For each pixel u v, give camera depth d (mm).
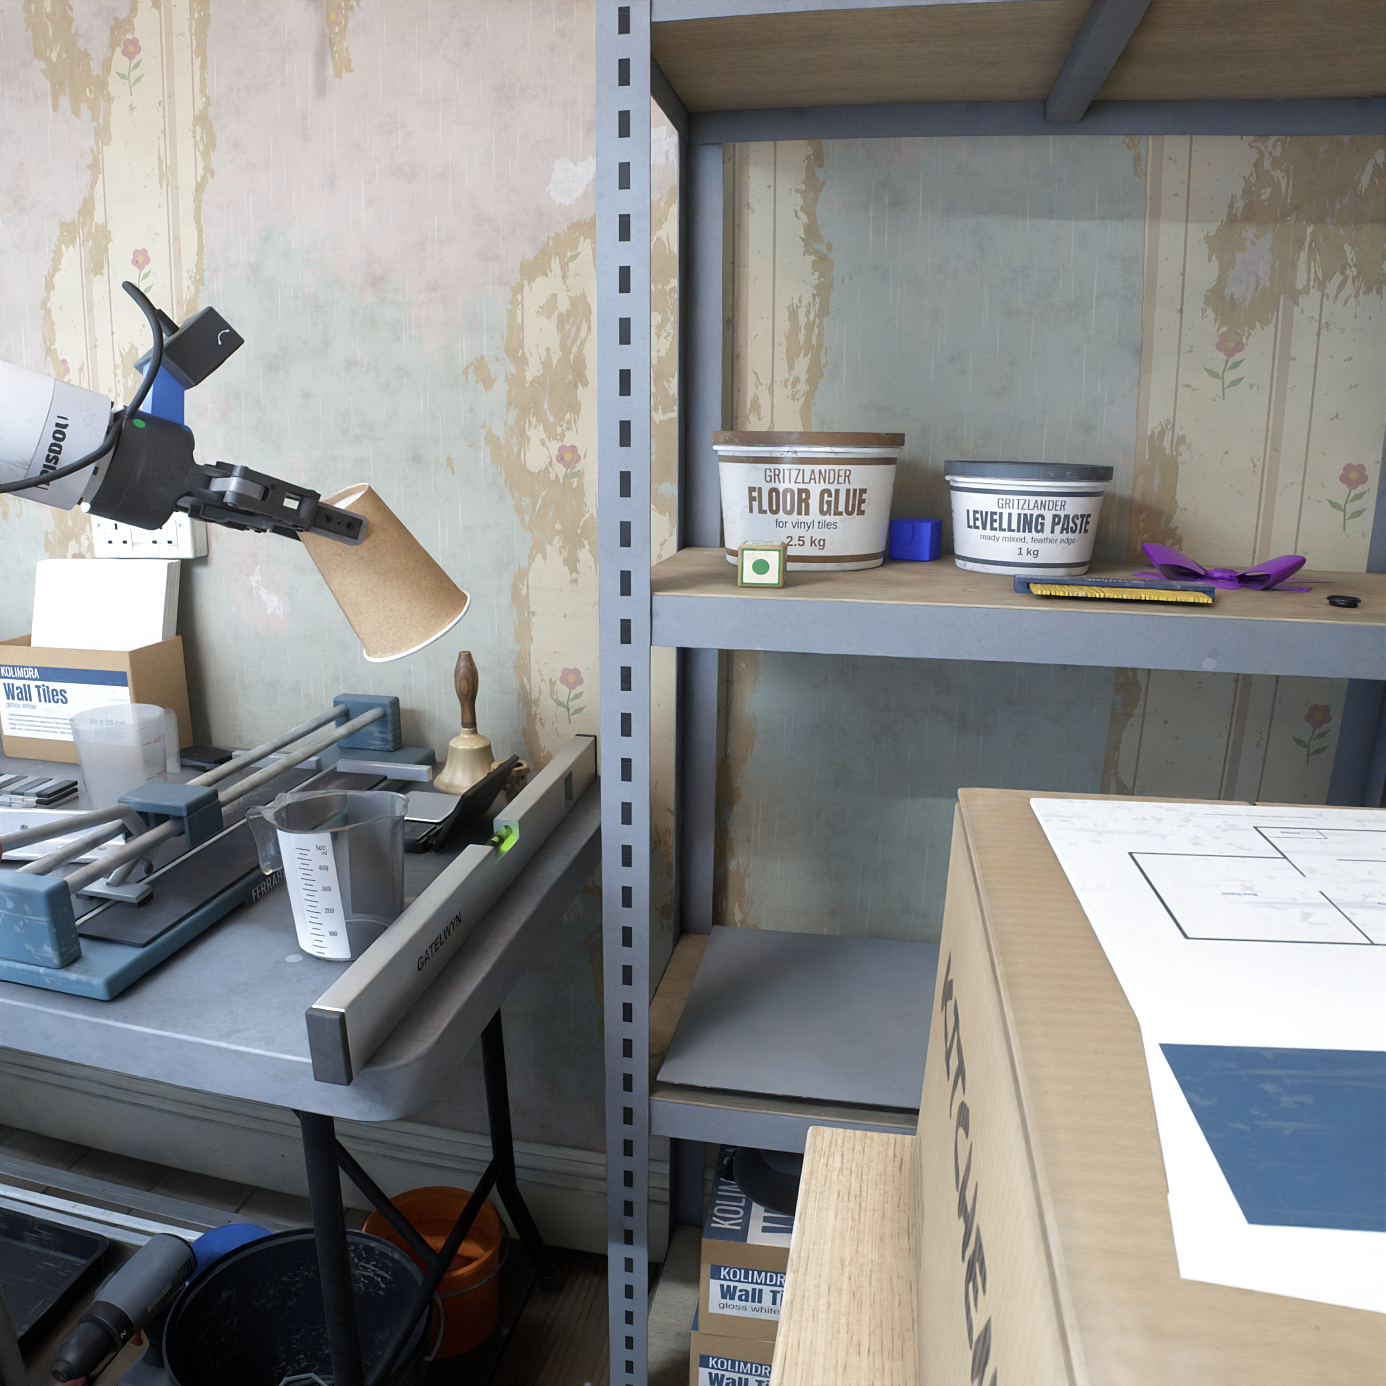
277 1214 1466
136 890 791
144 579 1240
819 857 1198
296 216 1141
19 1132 1619
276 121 1117
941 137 976
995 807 503
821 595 775
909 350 1037
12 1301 1265
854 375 1056
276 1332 1132
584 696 1212
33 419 561
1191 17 706
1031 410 1025
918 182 992
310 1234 1144
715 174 1003
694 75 879
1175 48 767
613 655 803
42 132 1183
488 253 1106
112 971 696
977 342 1020
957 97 919
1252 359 964
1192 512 1014
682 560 985
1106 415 1010
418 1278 1084
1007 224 984
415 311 1140
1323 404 958
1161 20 714
